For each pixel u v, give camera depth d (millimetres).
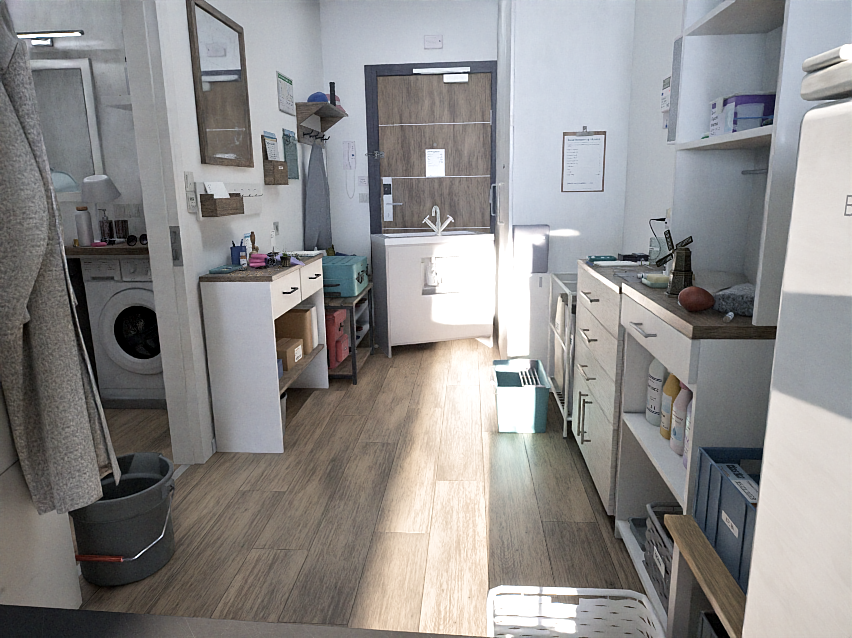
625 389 1907
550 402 3298
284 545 2017
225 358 2646
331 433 2935
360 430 2964
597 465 2216
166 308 2477
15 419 1370
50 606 1558
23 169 1266
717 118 1602
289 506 2265
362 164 4949
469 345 4512
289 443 2828
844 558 345
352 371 3637
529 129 3158
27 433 1413
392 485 2410
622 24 3014
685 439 1534
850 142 339
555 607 1414
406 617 1668
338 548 1995
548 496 2303
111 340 3252
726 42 1667
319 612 1695
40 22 3352
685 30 1667
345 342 3853
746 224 1768
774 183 1195
